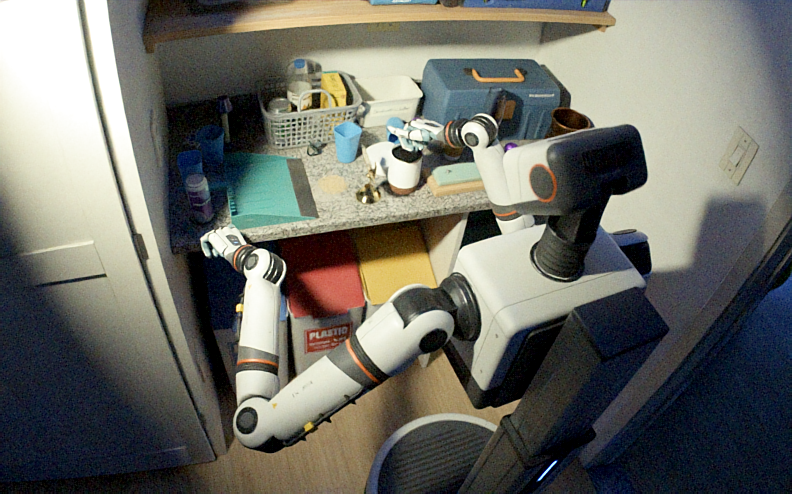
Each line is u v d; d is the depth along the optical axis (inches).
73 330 45.06
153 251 42.35
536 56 73.41
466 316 34.99
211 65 60.95
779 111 38.49
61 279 40.06
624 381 34.30
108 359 49.43
